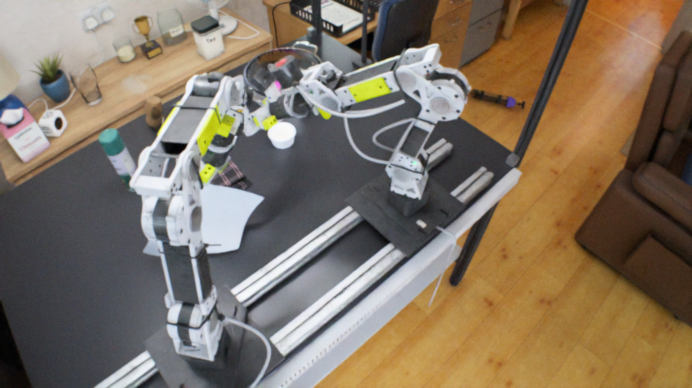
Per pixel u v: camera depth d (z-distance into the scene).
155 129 1.358
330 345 0.950
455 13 2.406
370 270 1.007
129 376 0.836
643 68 3.063
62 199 1.184
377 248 1.083
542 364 1.686
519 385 1.636
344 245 1.089
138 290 1.006
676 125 1.455
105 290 1.003
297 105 0.950
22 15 1.351
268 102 1.000
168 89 1.575
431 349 1.744
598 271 1.954
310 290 1.011
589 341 1.737
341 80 0.900
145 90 1.557
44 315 0.955
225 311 0.917
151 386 0.862
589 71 2.995
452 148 1.302
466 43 2.766
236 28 1.822
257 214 1.150
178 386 0.813
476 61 3.027
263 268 1.002
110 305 0.979
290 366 0.901
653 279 1.675
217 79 0.704
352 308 0.988
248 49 1.735
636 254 1.687
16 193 1.199
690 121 1.829
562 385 1.625
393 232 1.057
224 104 0.724
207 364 0.810
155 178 0.580
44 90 1.463
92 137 1.463
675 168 1.751
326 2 2.070
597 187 2.286
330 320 0.964
